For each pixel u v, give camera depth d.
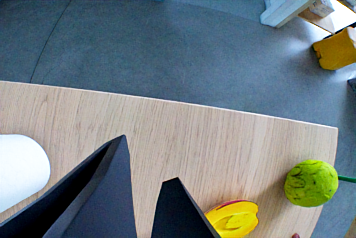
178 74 1.042
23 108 0.223
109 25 1.012
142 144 0.246
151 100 0.254
